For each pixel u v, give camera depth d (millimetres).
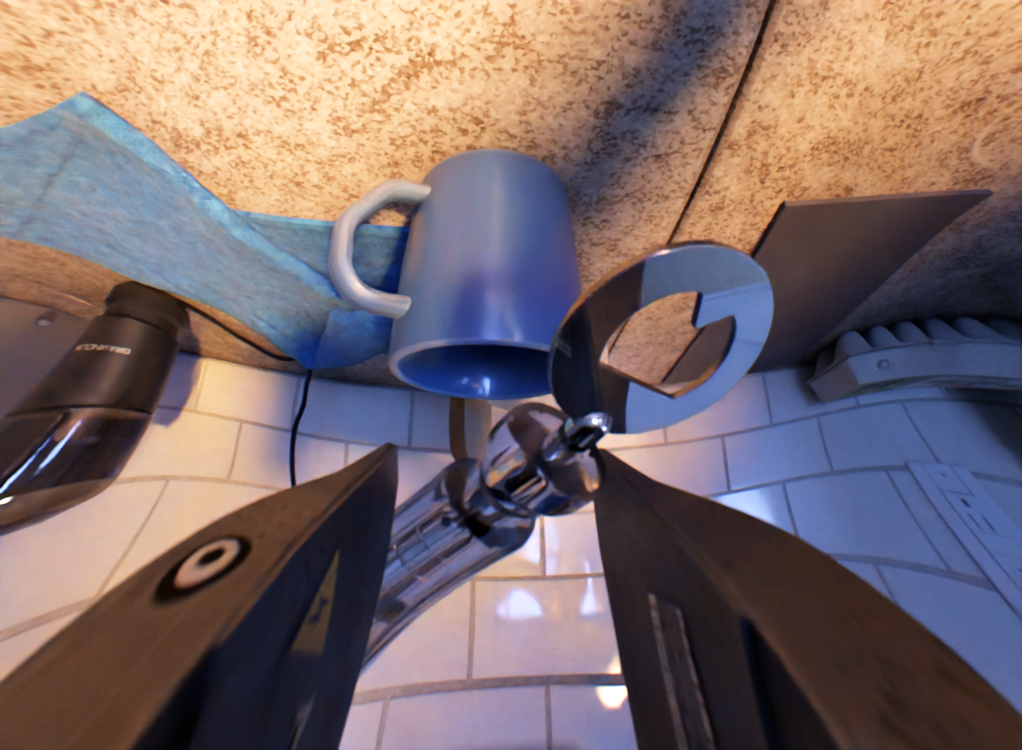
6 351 383
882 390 472
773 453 474
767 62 184
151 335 330
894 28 164
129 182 226
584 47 181
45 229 258
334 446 472
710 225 276
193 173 234
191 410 472
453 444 326
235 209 259
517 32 176
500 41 179
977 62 176
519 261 179
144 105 192
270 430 472
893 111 202
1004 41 168
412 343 163
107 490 415
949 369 423
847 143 221
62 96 184
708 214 267
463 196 200
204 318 408
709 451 484
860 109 202
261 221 262
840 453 467
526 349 229
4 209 247
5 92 183
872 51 174
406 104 202
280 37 172
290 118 206
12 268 331
